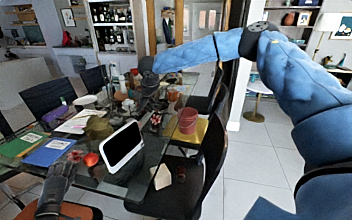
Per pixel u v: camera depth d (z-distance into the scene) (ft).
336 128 0.582
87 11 9.498
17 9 14.275
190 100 6.758
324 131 0.609
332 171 0.501
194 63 1.403
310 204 0.469
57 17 13.682
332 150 0.574
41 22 12.474
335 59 8.776
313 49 8.808
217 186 4.787
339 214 0.367
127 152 2.541
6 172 3.420
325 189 0.453
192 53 1.332
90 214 2.605
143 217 3.998
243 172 5.238
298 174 5.133
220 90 4.720
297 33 8.565
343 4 7.593
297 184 0.602
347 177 0.434
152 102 2.155
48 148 2.808
